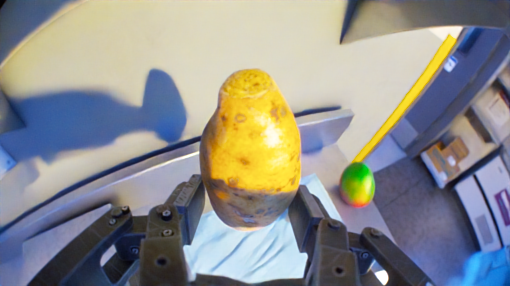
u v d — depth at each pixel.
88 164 0.203
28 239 0.160
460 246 1.402
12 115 0.060
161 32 0.128
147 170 0.235
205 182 0.086
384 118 0.533
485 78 0.712
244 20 0.155
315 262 0.056
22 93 0.062
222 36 0.163
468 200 1.457
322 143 0.408
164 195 0.308
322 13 0.173
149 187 0.268
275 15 0.161
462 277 1.236
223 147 0.066
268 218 0.094
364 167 0.310
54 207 0.175
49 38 0.052
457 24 0.077
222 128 0.063
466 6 0.054
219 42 0.169
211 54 0.178
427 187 1.662
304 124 0.315
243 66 0.211
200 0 0.117
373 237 0.072
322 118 0.328
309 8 0.163
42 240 0.164
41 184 0.158
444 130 1.438
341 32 0.208
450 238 1.426
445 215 1.545
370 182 0.309
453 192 1.679
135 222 0.064
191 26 0.138
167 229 0.058
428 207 1.544
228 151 0.066
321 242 0.066
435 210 1.546
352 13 0.180
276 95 0.061
